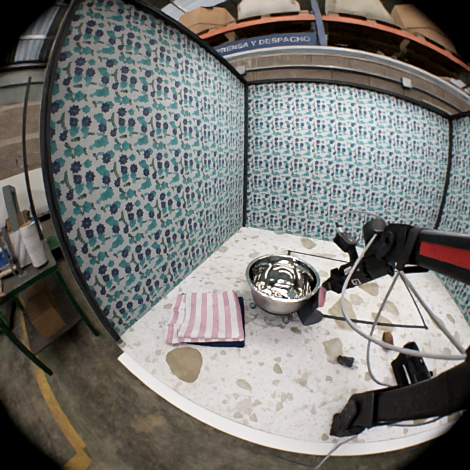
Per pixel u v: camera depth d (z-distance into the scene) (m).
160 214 0.477
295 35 0.947
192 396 0.254
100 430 0.307
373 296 0.498
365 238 0.291
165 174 0.461
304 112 0.728
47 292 0.802
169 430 0.450
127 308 0.398
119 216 0.350
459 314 0.236
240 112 0.805
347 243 0.314
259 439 0.165
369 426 0.079
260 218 1.091
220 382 0.291
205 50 0.416
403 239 0.167
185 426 0.490
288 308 0.413
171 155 0.463
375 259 0.248
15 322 0.617
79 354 0.719
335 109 0.647
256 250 0.860
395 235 0.188
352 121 0.633
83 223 0.266
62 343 0.733
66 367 0.577
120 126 0.287
